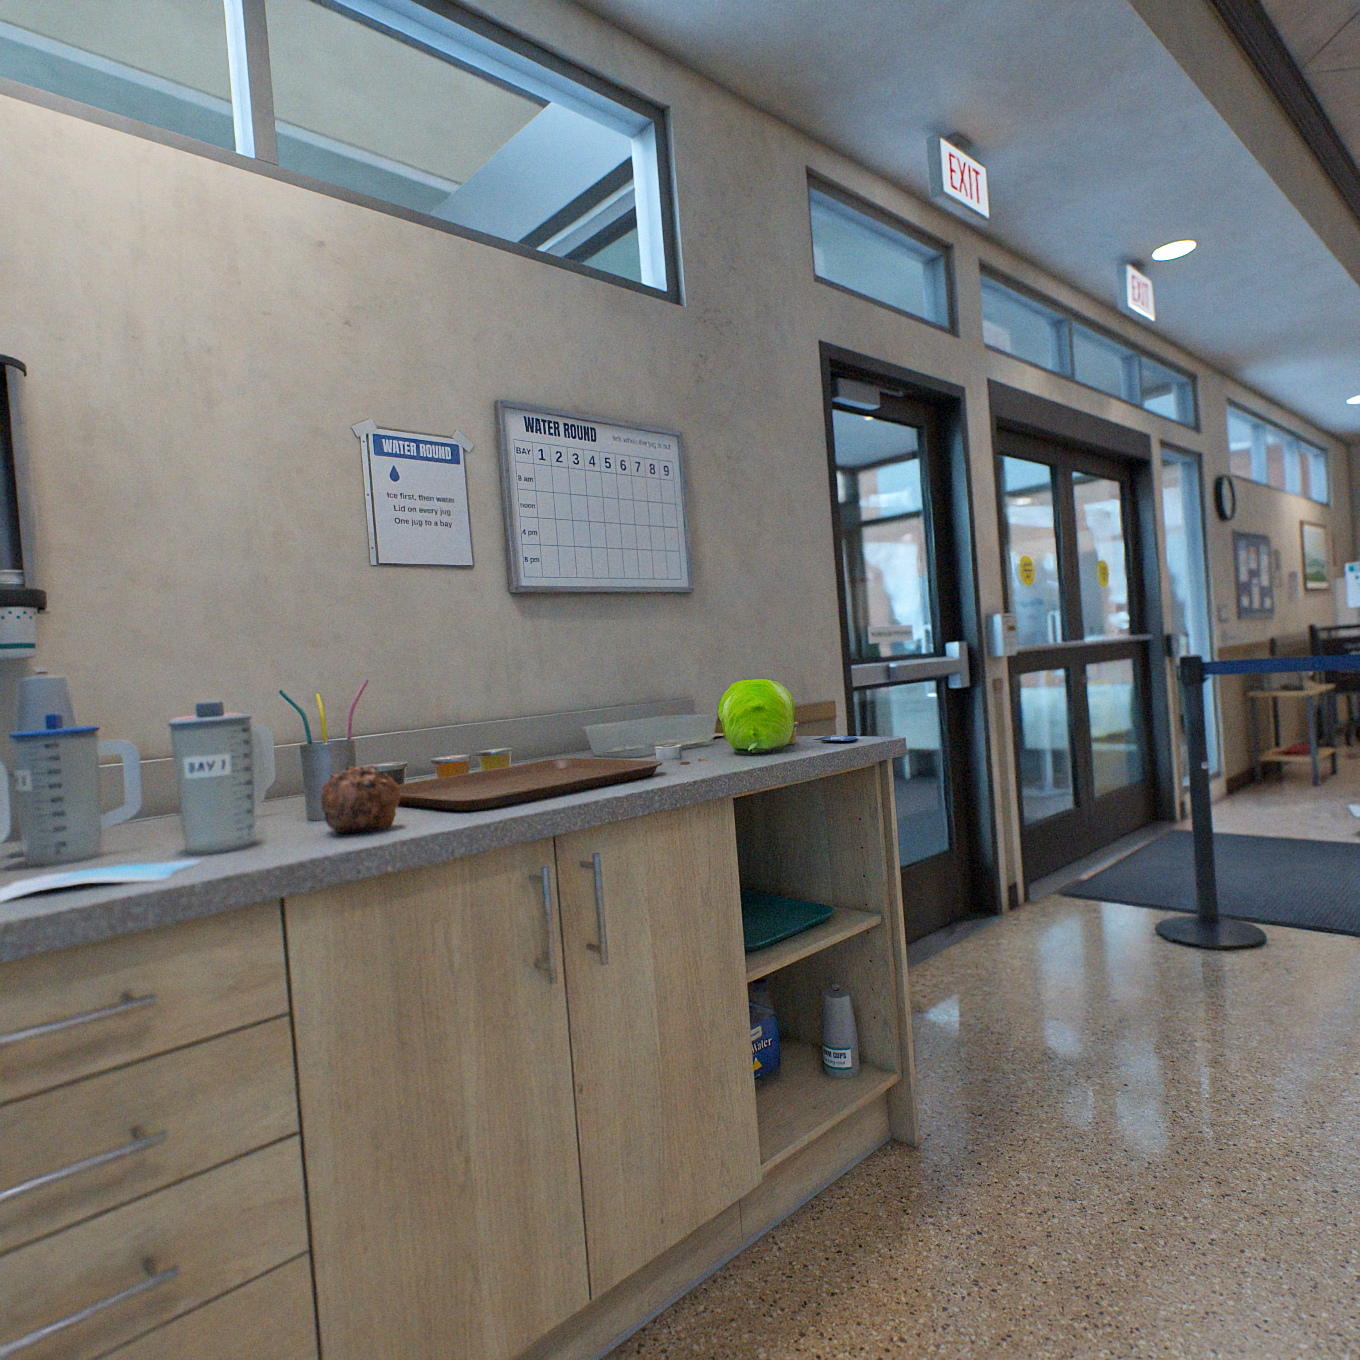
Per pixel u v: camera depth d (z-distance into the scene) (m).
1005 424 3.812
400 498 1.823
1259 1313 1.382
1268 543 6.474
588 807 1.295
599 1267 1.322
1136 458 4.790
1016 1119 1.995
